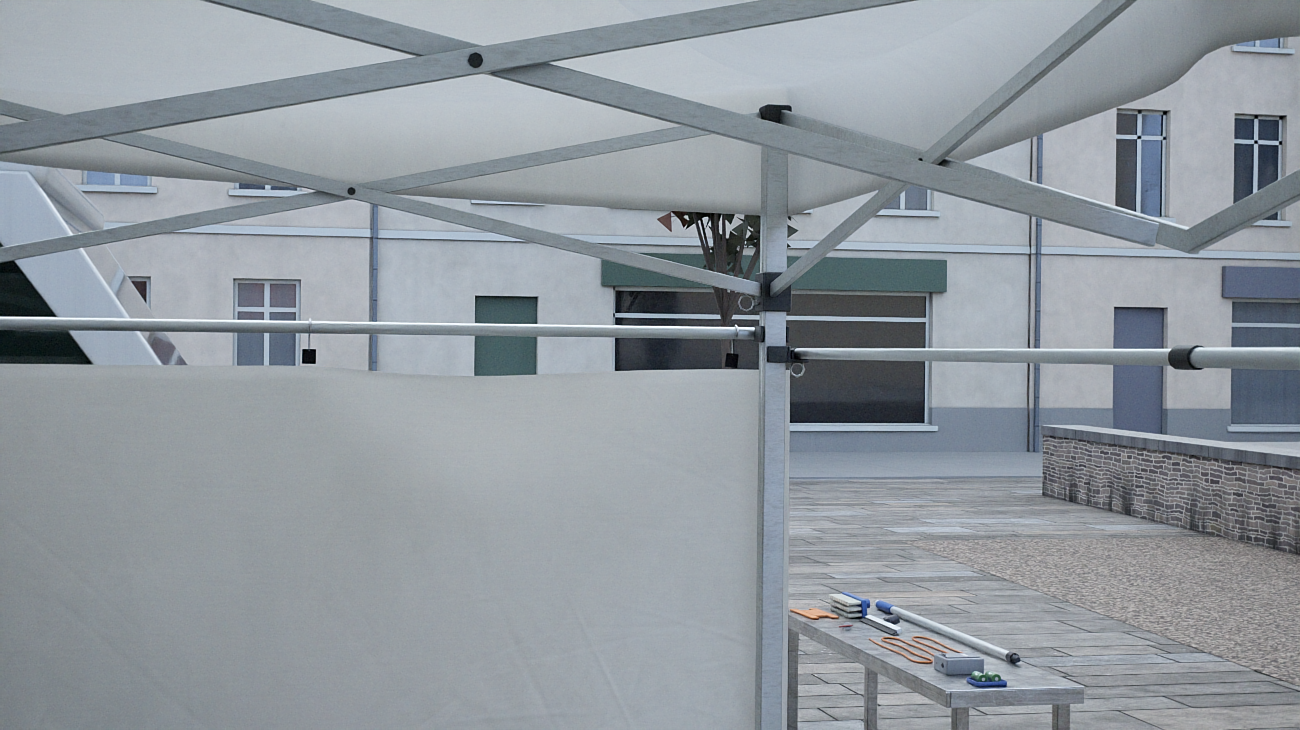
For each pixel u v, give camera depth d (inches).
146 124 62.99
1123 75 84.10
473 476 127.43
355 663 124.62
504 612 128.06
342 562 124.38
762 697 128.49
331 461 124.27
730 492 130.55
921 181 70.05
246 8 64.32
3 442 119.44
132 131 62.96
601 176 128.48
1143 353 79.60
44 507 120.07
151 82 109.72
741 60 105.09
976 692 182.55
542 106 125.12
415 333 125.11
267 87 63.89
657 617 129.89
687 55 120.67
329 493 124.13
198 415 122.22
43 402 119.85
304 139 124.01
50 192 168.15
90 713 120.82
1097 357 83.75
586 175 128.28
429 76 65.16
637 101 67.52
